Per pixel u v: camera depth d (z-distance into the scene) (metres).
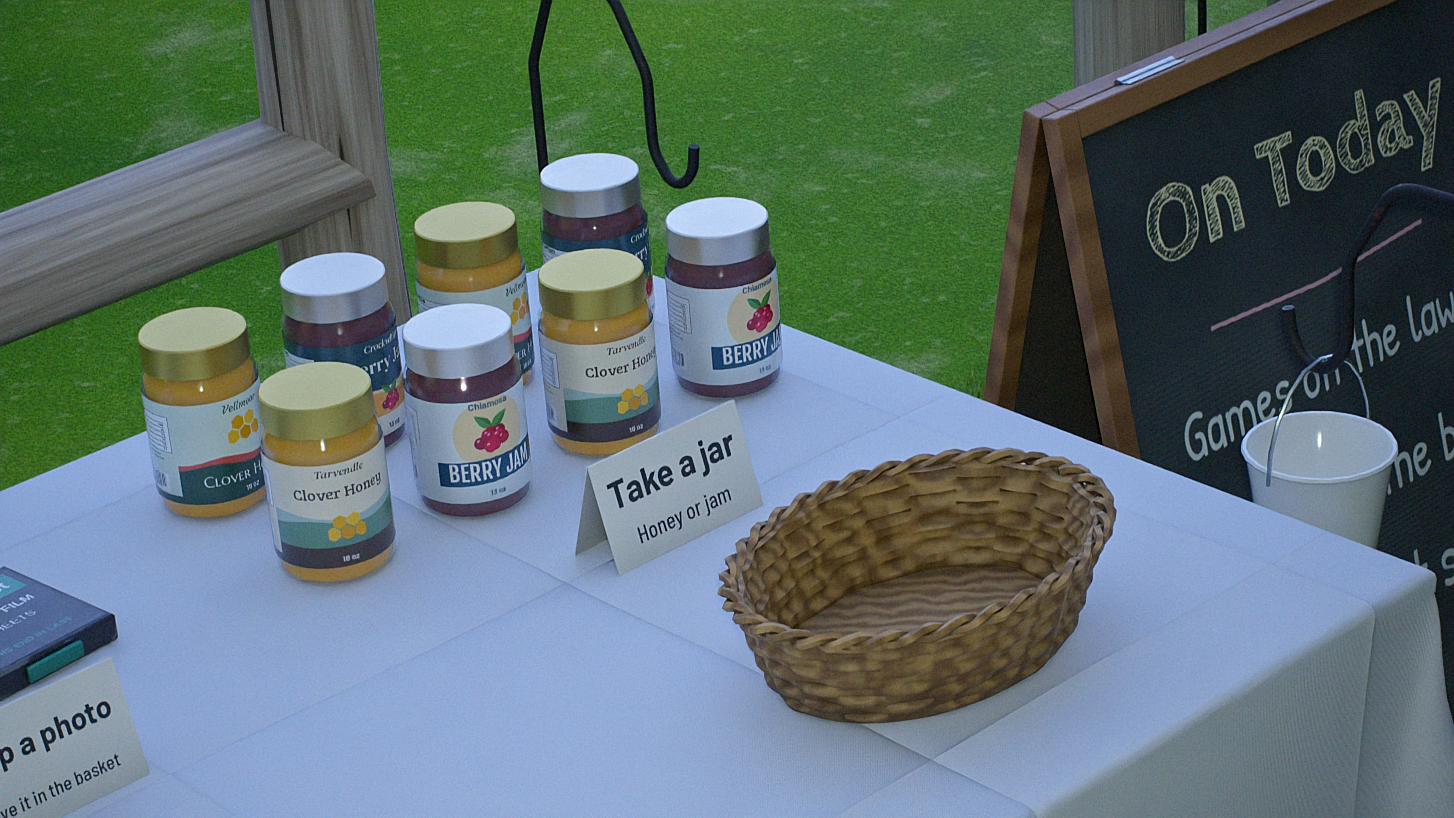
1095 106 2.382
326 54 2.567
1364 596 1.933
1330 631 1.903
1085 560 1.854
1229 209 2.492
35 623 1.977
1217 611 1.929
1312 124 2.546
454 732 1.867
